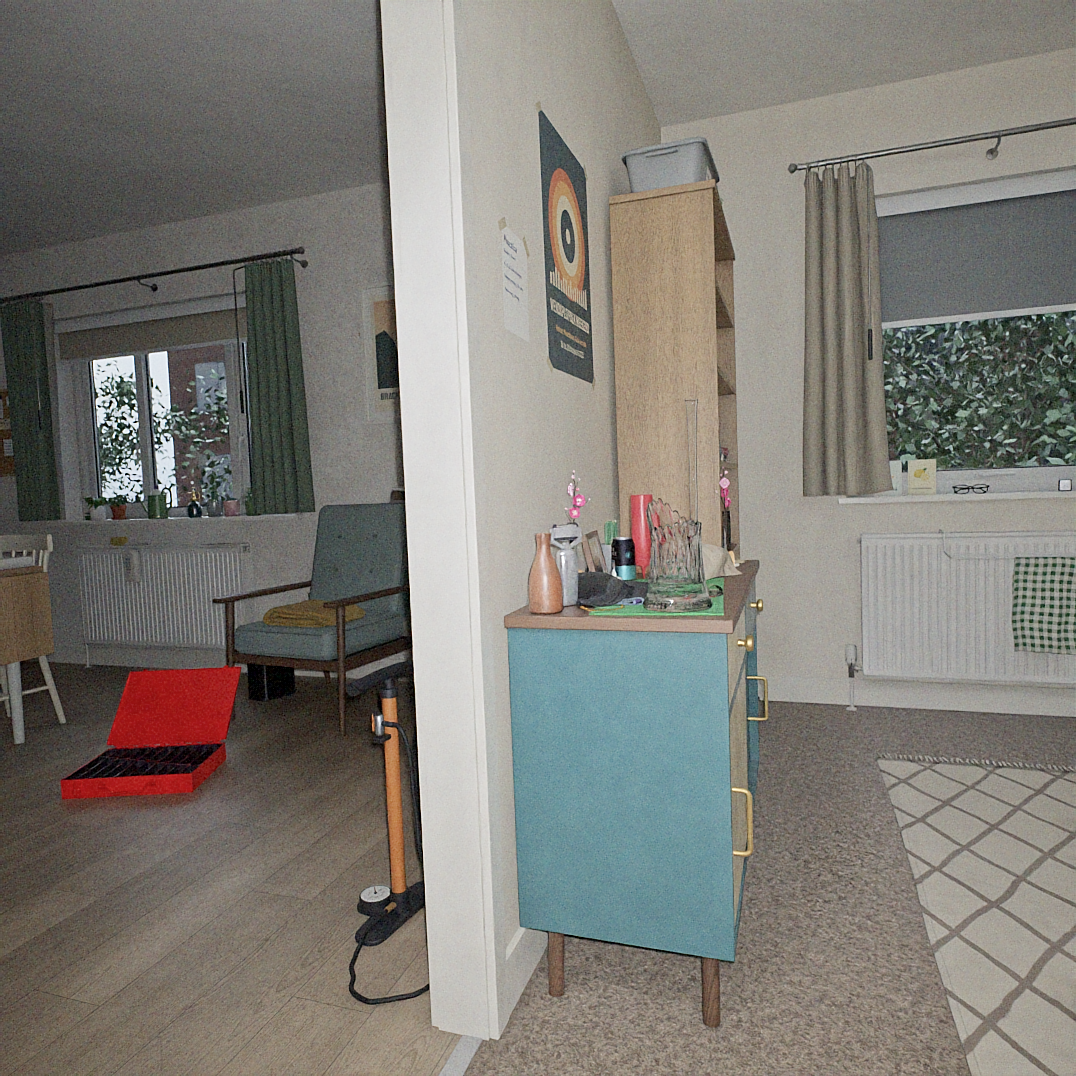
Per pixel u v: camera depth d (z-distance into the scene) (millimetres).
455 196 1273
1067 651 2734
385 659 4011
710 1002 1371
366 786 2567
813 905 1749
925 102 3026
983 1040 1307
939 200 3068
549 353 1768
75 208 4020
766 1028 1364
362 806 2404
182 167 3577
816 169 3174
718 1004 1374
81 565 4518
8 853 2174
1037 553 2843
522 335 1595
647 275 2272
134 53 2655
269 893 1897
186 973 1589
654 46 2738
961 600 2992
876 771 2522
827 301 3036
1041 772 2446
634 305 2291
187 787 2573
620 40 2590
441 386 1300
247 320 3948
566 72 1951
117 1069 1326
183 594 4285
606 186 2354
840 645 3275
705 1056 1303
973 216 3070
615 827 1375
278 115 3126
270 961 1619
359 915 1782
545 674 1399
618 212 2287
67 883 1988
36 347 4476
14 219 4140
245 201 4016
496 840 1366
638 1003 1443
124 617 4435
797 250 3220
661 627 1311
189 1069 1320
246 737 3144
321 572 3760
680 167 2300
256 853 2114
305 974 1570
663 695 1329
